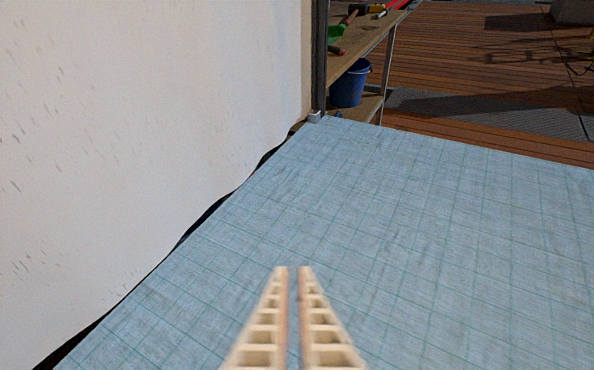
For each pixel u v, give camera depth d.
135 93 0.392
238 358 0.101
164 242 0.497
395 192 0.605
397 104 2.655
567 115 2.370
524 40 3.920
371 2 6.455
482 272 0.457
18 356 0.362
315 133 0.797
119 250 0.423
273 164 0.698
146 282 0.471
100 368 0.378
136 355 0.388
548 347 0.373
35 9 0.275
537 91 2.738
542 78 2.965
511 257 0.475
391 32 1.960
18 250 0.318
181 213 0.528
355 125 0.820
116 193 0.396
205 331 0.408
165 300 0.446
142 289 0.462
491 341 0.381
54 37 0.294
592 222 0.522
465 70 3.213
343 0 6.722
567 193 0.580
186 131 0.485
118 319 0.427
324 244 0.512
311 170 0.673
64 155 0.328
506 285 0.439
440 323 0.401
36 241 0.328
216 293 0.451
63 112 0.317
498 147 2.086
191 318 0.423
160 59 0.407
